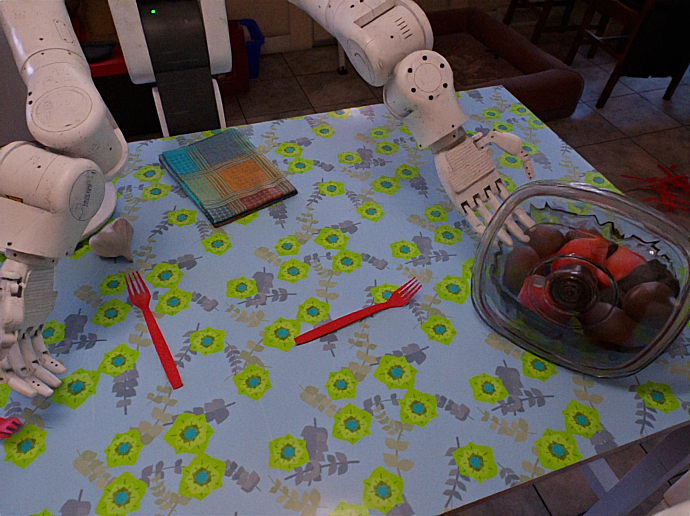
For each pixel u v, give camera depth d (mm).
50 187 556
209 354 704
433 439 630
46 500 569
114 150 634
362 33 679
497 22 2918
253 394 665
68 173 557
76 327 728
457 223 903
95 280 788
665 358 722
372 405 659
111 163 638
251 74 2791
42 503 566
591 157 2398
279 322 744
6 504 565
